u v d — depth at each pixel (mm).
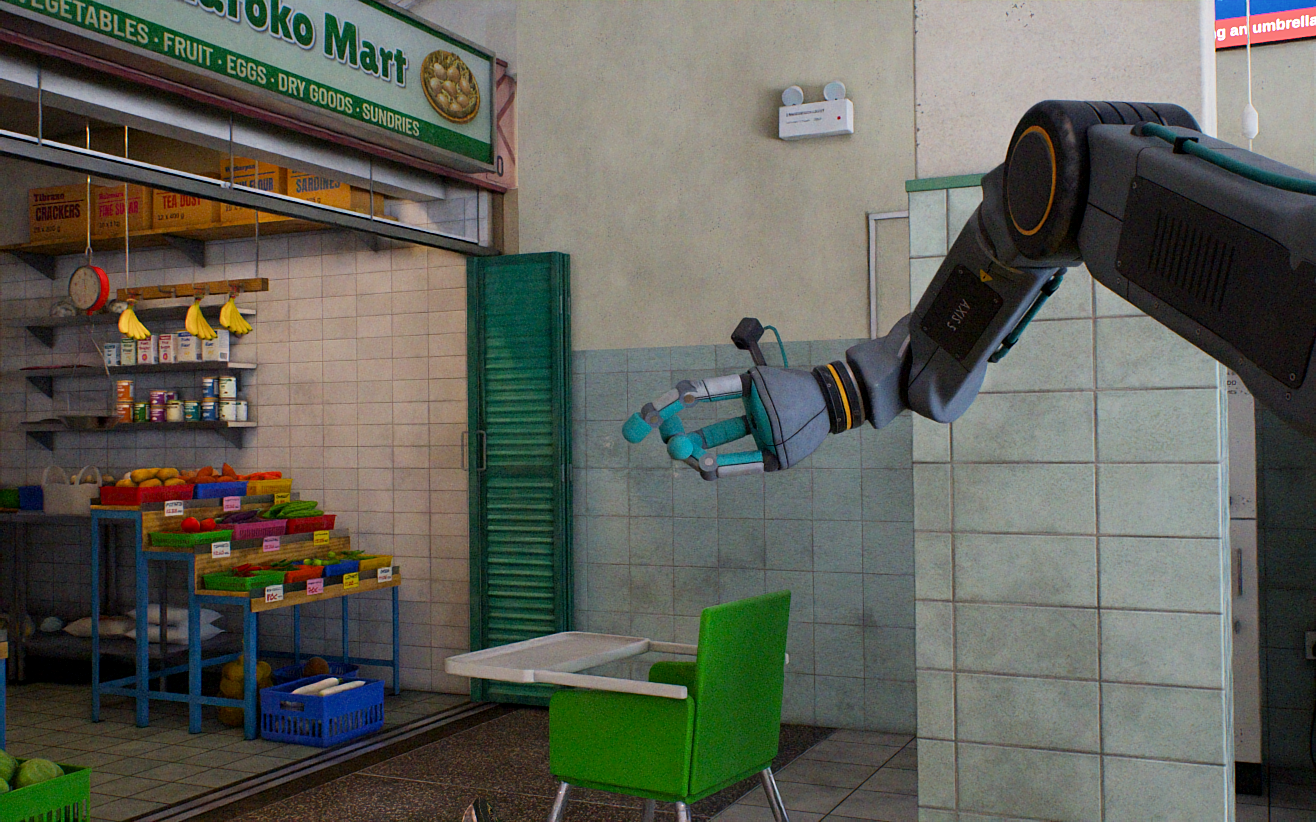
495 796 4145
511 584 5495
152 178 3935
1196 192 660
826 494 5062
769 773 2400
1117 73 1801
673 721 2152
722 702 2207
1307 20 4238
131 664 6628
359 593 6018
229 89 4050
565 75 5577
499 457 5535
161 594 5760
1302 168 4363
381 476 5971
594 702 2241
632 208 5434
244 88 4040
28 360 6971
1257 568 4061
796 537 5113
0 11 3277
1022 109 1855
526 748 4772
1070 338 1816
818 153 5089
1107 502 1793
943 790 1886
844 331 5037
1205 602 1739
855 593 5009
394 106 4761
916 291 1910
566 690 2278
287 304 6217
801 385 1076
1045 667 1827
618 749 2213
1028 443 1840
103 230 6379
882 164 4979
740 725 2271
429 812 3978
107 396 6719
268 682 5245
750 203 5209
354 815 3956
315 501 5874
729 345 5242
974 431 1872
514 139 5768
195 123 4475
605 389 5480
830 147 5068
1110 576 1791
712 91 5284
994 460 1860
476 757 4648
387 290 5967
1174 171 681
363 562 5619
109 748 4850
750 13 5217
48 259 6857
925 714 1898
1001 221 900
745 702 2278
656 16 5395
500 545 5529
